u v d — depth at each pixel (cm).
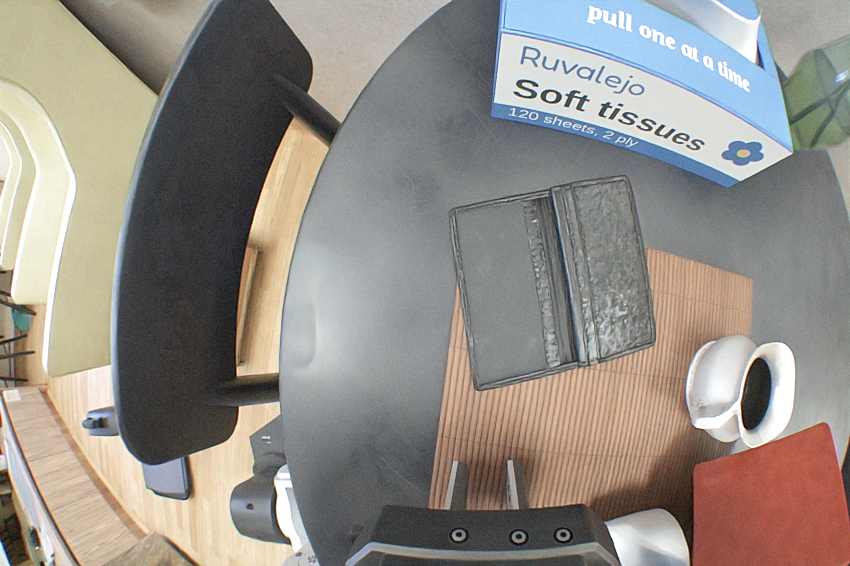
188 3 40.4
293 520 60.7
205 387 30.2
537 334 19.5
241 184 33.1
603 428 19.1
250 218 36.1
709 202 19.6
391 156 21.5
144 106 60.7
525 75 16.2
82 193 46.4
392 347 20.8
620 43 12.9
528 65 15.3
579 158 20.6
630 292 18.6
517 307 19.7
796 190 18.7
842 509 5.7
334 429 20.8
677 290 19.2
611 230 18.9
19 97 26.3
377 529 11.5
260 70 28.9
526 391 19.6
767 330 18.5
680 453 18.4
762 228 19.0
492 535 11.0
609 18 13.0
